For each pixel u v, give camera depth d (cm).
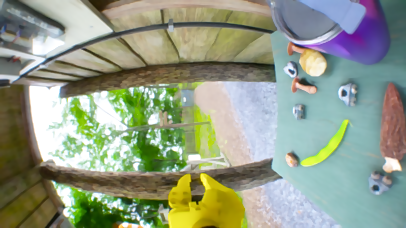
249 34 43.0
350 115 10.3
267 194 113.5
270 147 116.5
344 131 11.4
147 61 75.8
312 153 18.5
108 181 54.0
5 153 28.5
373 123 6.2
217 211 7.9
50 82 61.3
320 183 15.0
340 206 9.0
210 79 88.4
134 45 48.8
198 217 7.9
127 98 1912.5
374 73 5.4
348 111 10.6
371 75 6.0
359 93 8.4
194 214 7.9
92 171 60.1
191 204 8.1
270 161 63.2
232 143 235.7
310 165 18.0
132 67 82.5
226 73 85.8
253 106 150.7
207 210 7.9
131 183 54.7
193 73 84.5
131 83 84.5
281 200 90.3
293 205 71.4
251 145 160.0
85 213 555.3
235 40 50.5
